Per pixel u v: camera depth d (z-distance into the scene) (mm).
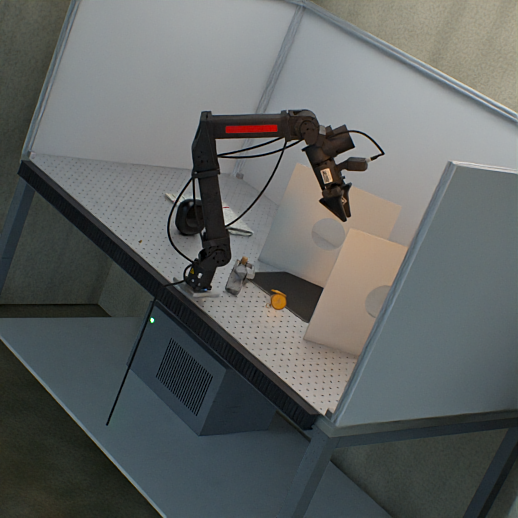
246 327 2990
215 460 3498
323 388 2828
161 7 3618
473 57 3541
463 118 3492
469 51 3551
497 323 2870
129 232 3292
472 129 3469
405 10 3720
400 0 3735
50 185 3413
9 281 4421
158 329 3730
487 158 3430
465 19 3564
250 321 3034
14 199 3611
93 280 4680
